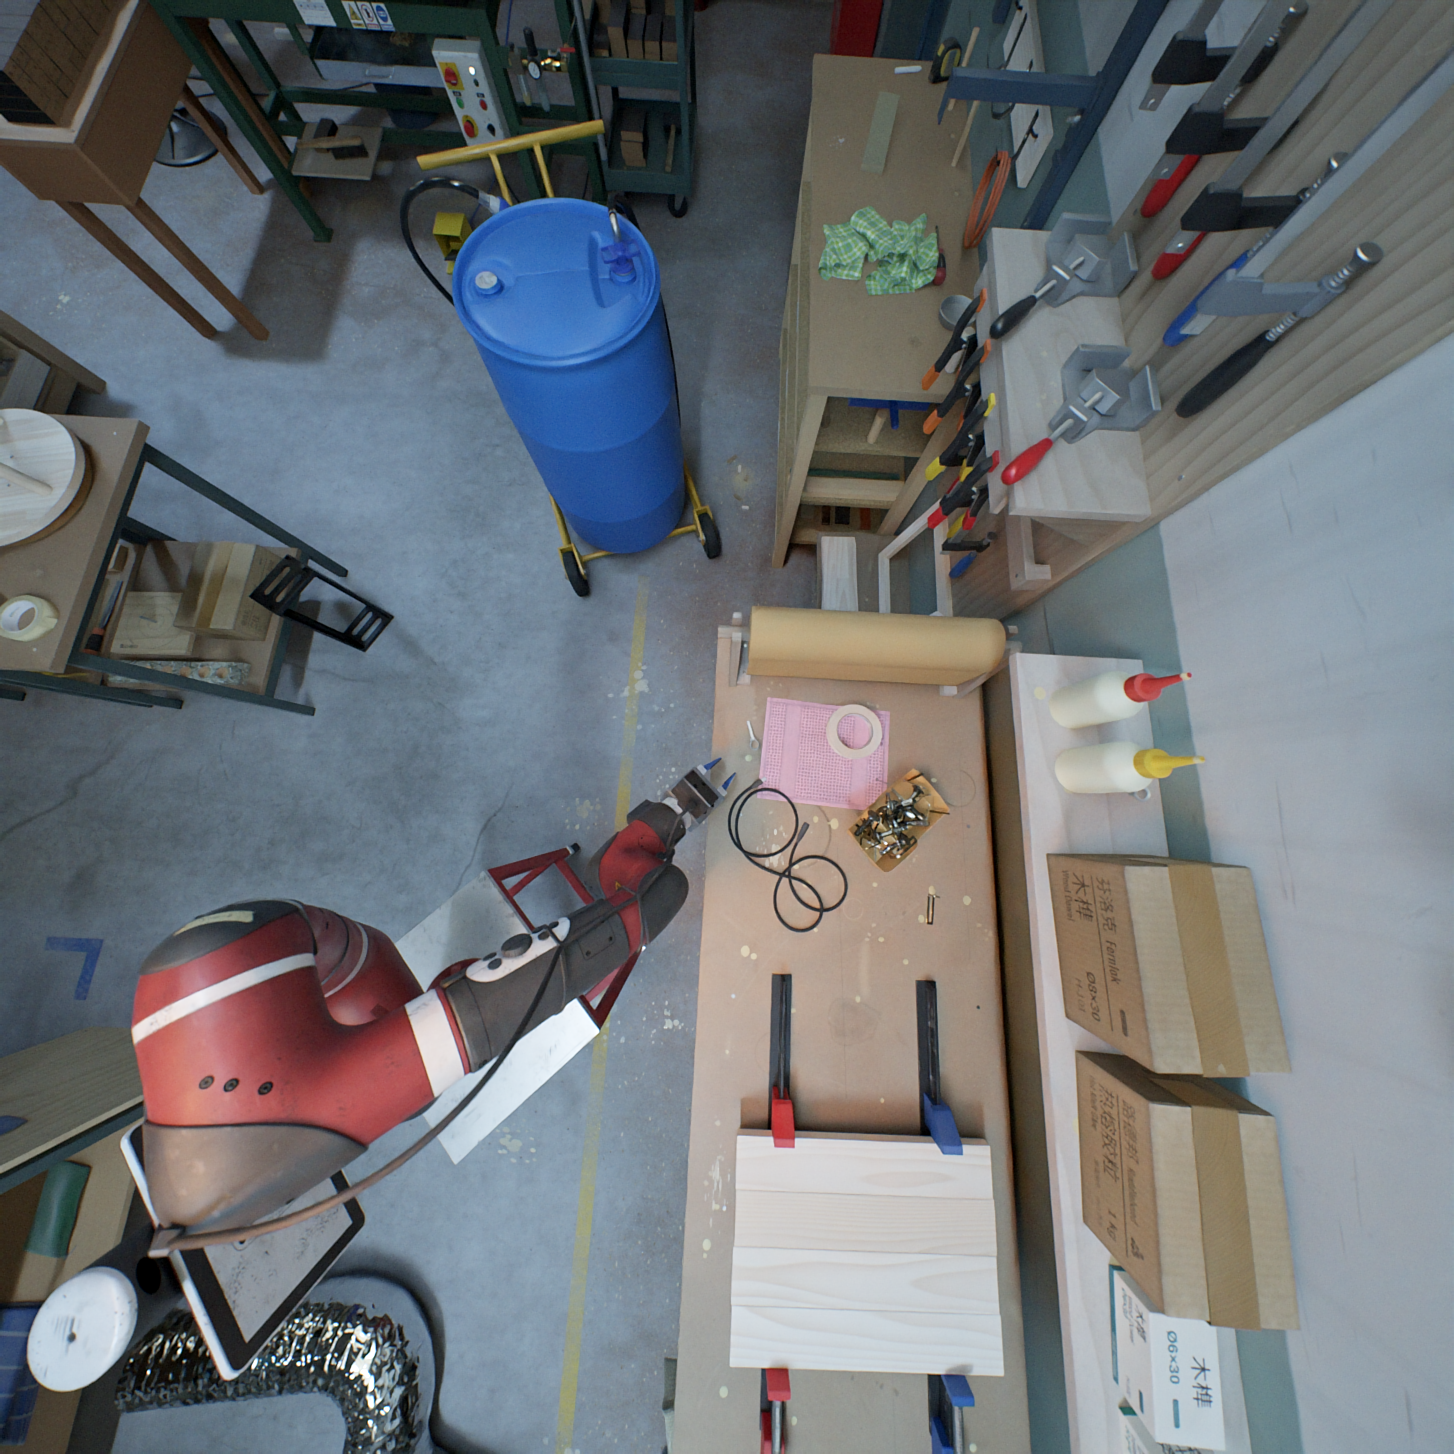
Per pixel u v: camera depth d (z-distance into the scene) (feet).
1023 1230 2.708
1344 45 1.201
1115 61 2.348
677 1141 4.922
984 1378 2.488
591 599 6.141
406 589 6.110
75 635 3.539
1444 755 1.222
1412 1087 1.248
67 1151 3.598
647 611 6.125
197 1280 1.407
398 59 5.769
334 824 5.491
